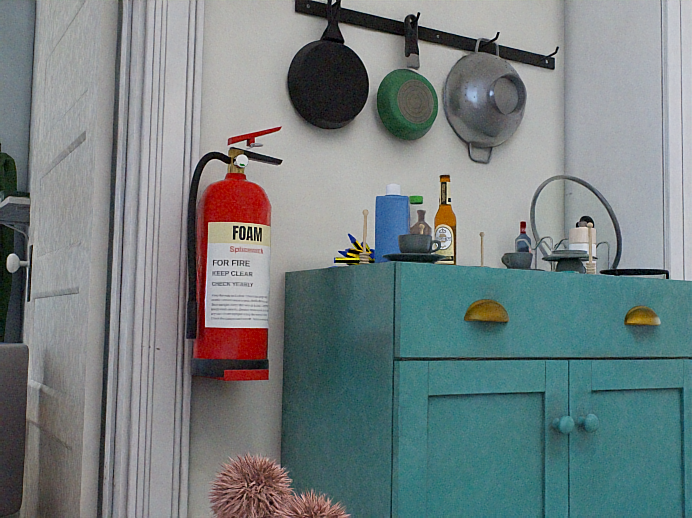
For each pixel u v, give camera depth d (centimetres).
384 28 202.8
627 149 212.4
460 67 209.7
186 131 174.8
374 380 152.7
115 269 173.0
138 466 165.7
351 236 182.9
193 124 175.6
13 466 216.5
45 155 238.1
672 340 182.2
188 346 172.0
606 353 171.9
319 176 192.1
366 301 156.6
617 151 215.1
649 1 209.1
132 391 166.7
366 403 154.6
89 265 178.8
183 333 171.9
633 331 176.3
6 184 360.9
